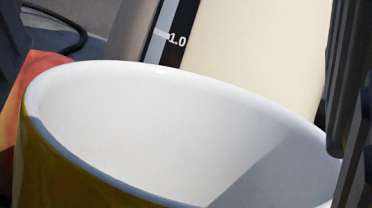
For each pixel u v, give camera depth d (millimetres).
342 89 61
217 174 181
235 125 177
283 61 305
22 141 112
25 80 223
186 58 297
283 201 165
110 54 332
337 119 64
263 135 172
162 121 178
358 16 52
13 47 80
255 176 174
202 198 184
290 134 166
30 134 108
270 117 171
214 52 295
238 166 178
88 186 97
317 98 343
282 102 313
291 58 307
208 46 295
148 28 307
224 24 293
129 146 177
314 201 149
